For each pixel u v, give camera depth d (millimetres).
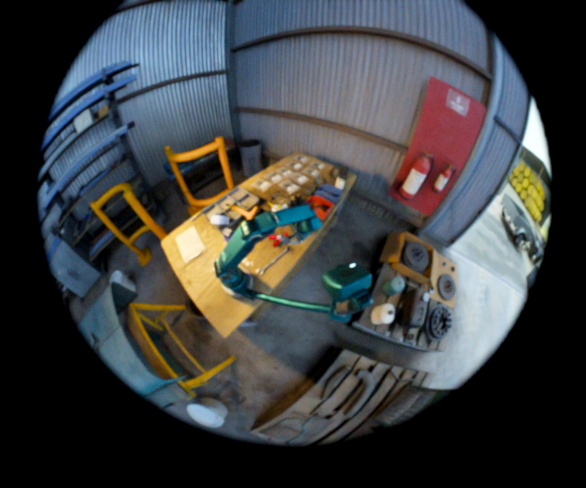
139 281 1001
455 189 1016
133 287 882
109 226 758
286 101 1938
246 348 804
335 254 1597
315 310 320
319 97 1634
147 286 1000
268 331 959
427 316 688
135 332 276
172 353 536
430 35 454
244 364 672
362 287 224
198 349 682
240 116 2702
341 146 1858
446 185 1087
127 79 591
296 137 2199
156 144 1676
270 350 816
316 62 1360
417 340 621
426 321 652
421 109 1006
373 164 1702
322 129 1884
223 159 1496
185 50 1224
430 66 683
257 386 501
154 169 1805
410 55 745
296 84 1697
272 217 408
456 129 777
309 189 1132
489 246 1236
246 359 717
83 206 693
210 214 903
